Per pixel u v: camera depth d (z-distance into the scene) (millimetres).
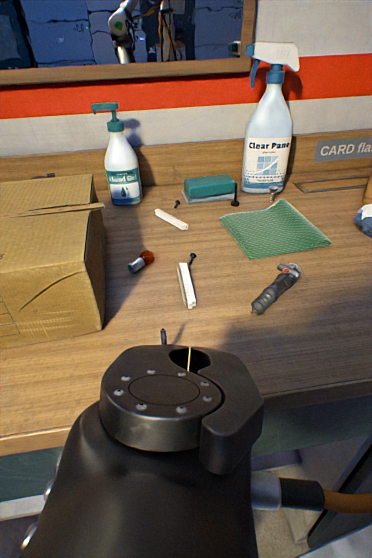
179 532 66
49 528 72
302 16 609
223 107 686
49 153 678
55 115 647
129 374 126
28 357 361
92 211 449
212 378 129
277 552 871
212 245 536
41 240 357
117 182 631
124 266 496
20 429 296
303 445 419
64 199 433
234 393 116
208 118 695
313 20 616
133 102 654
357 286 441
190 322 397
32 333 366
